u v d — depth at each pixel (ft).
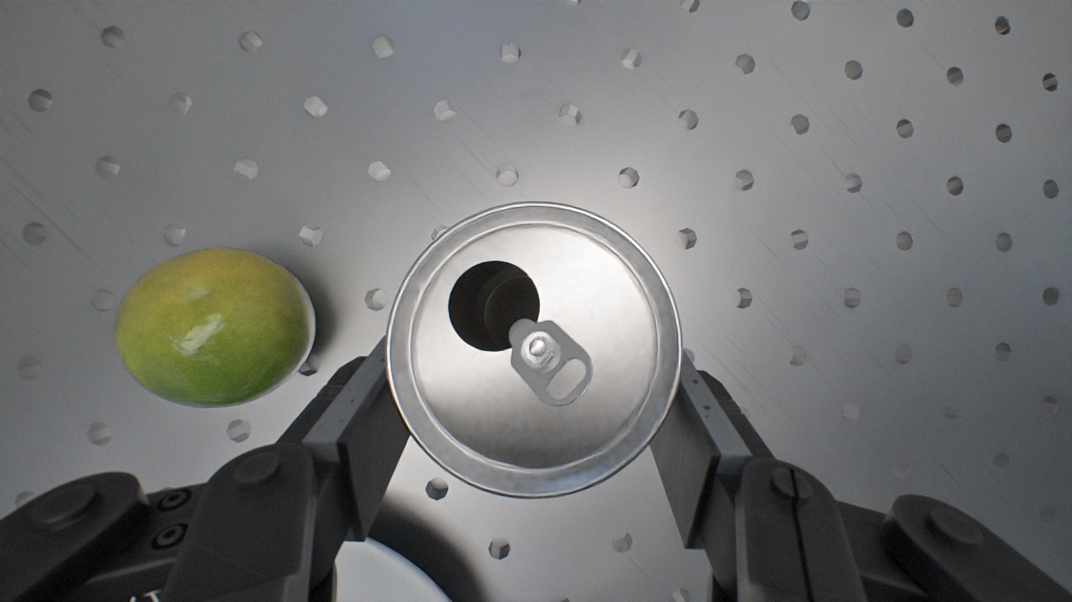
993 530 0.831
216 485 0.164
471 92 0.747
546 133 0.758
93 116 0.692
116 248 0.693
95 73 0.692
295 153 0.720
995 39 0.841
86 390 0.687
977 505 0.828
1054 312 0.847
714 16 0.788
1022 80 0.846
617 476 0.764
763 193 0.794
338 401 0.224
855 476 0.805
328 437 0.198
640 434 0.250
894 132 0.819
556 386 0.254
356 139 0.729
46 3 0.686
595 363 0.256
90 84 0.692
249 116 0.714
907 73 0.823
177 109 0.723
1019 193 0.842
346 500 0.210
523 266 0.253
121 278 0.694
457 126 0.745
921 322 0.820
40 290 0.682
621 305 0.258
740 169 0.790
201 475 0.702
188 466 0.700
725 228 0.786
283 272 0.601
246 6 0.715
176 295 0.493
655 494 0.770
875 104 0.816
